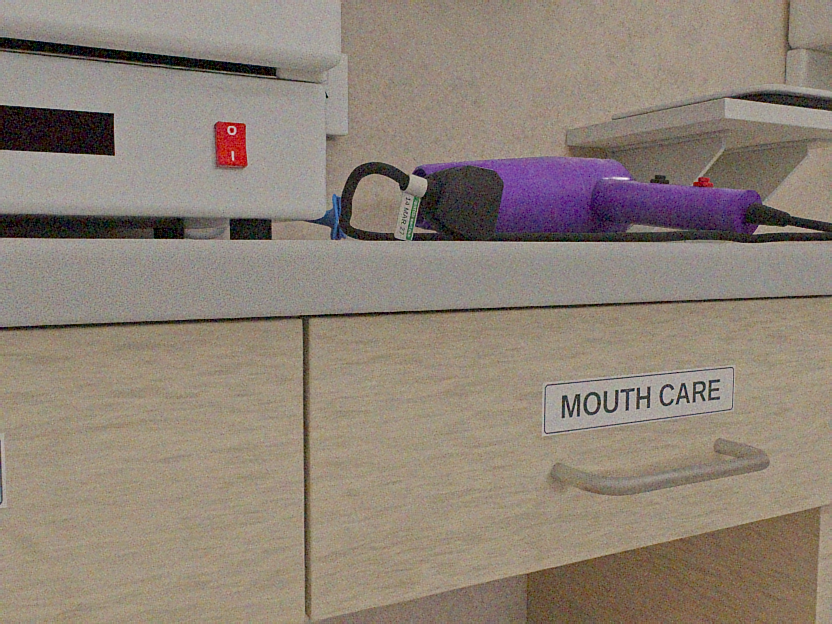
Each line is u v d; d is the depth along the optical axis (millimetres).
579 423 458
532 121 890
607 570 809
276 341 372
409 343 404
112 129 384
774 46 1061
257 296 345
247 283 343
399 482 407
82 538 338
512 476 440
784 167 891
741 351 517
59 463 332
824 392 559
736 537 667
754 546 652
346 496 394
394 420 403
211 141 407
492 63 861
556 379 449
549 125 901
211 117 406
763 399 530
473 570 432
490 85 861
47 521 331
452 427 419
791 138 851
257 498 373
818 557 602
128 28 360
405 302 379
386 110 807
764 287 494
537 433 446
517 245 410
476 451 427
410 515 411
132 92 388
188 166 402
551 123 902
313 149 432
